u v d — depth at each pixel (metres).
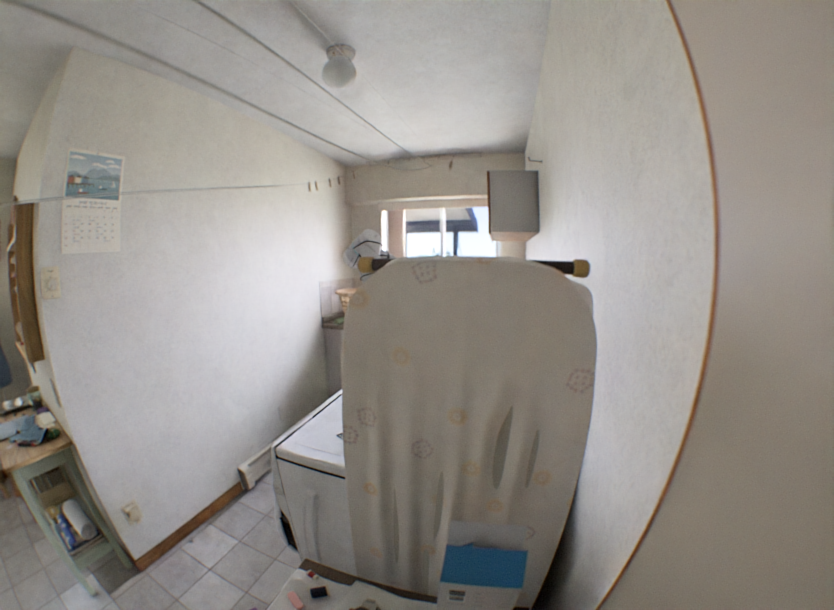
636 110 0.372
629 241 0.477
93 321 0.864
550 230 1.360
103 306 0.910
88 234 0.816
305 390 2.430
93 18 0.436
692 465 0.197
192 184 1.315
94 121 0.728
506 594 0.333
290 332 2.240
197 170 1.329
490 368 0.508
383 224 3.074
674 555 0.171
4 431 0.554
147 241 1.107
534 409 0.487
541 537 0.490
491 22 0.878
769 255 0.128
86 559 0.606
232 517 1.392
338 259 2.910
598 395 0.609
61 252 0.708
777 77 0.076
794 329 0.102
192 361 1.388
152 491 1.037
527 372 0.485
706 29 0.126
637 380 0.421
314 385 2.563
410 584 0.588
